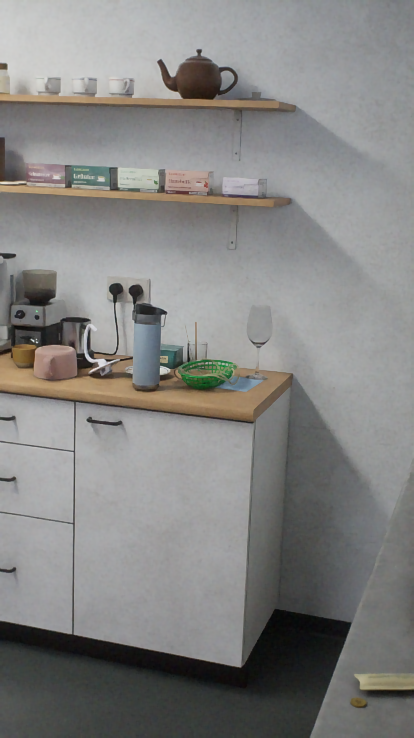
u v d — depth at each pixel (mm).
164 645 2968
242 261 3150
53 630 3079
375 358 3083
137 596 2962
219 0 3006
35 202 3329
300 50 2963
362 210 3003
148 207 3210
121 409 2852
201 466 2811
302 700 2932
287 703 2913
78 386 2893
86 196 3032
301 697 2948
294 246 3089
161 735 2732
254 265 3141
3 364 3138
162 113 3132
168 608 2938
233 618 2879
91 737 2711
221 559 2852
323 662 3153
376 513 3185
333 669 3114
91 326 3011
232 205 3118
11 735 2708
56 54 3200
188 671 3031
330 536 3249
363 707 1364
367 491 3179
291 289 3120
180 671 3040
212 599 2887
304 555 3291
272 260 3120
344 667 1467
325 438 3186
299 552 3294
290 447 3229
